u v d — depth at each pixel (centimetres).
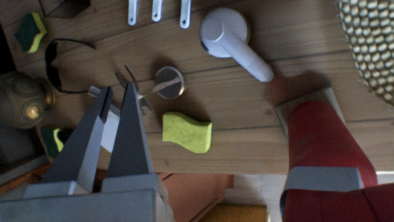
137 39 49.4
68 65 59.3
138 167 11.3
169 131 50.3
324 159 21.3
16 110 53.6
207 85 46.9
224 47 36.0
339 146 21.9
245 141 47.6
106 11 50.1
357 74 36.5
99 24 51.8
